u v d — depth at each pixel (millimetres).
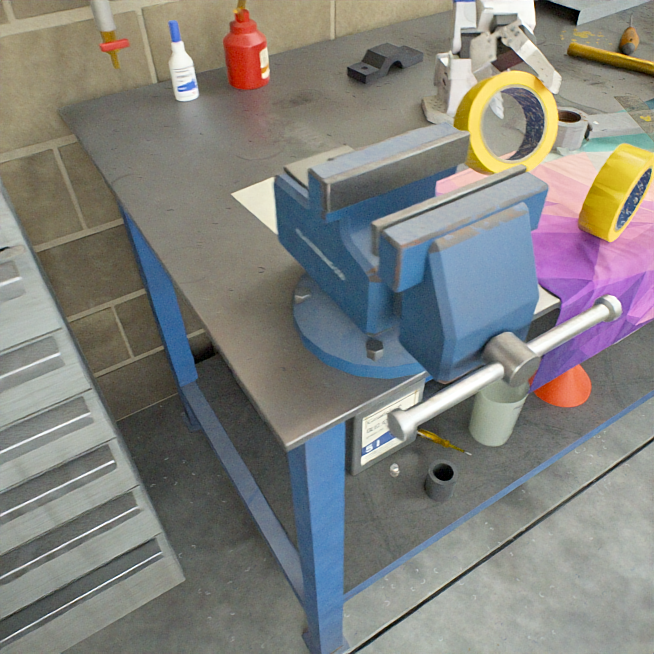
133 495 993
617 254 700
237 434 1358
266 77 1043
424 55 1136
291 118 961
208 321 635
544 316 1615
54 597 1052
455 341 449
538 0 1352
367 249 517
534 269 470
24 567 914
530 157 651
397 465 1260
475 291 445
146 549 1112
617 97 936
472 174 832
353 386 570
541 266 690
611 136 903
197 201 796
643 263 704
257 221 762
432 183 541
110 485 961
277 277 684
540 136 652
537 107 648
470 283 441
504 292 460
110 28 895
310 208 508
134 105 1002
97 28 899
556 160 856
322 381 575
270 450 1327
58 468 866
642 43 1164
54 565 1012
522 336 509
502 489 1252
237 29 979
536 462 1297
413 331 489
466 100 639
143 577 1199
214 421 1389
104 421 864
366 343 565
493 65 675
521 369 455
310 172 482
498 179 464
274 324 630
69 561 1028
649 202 778
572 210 768
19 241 646
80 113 984
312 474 672
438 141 506
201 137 920
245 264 701
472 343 465
